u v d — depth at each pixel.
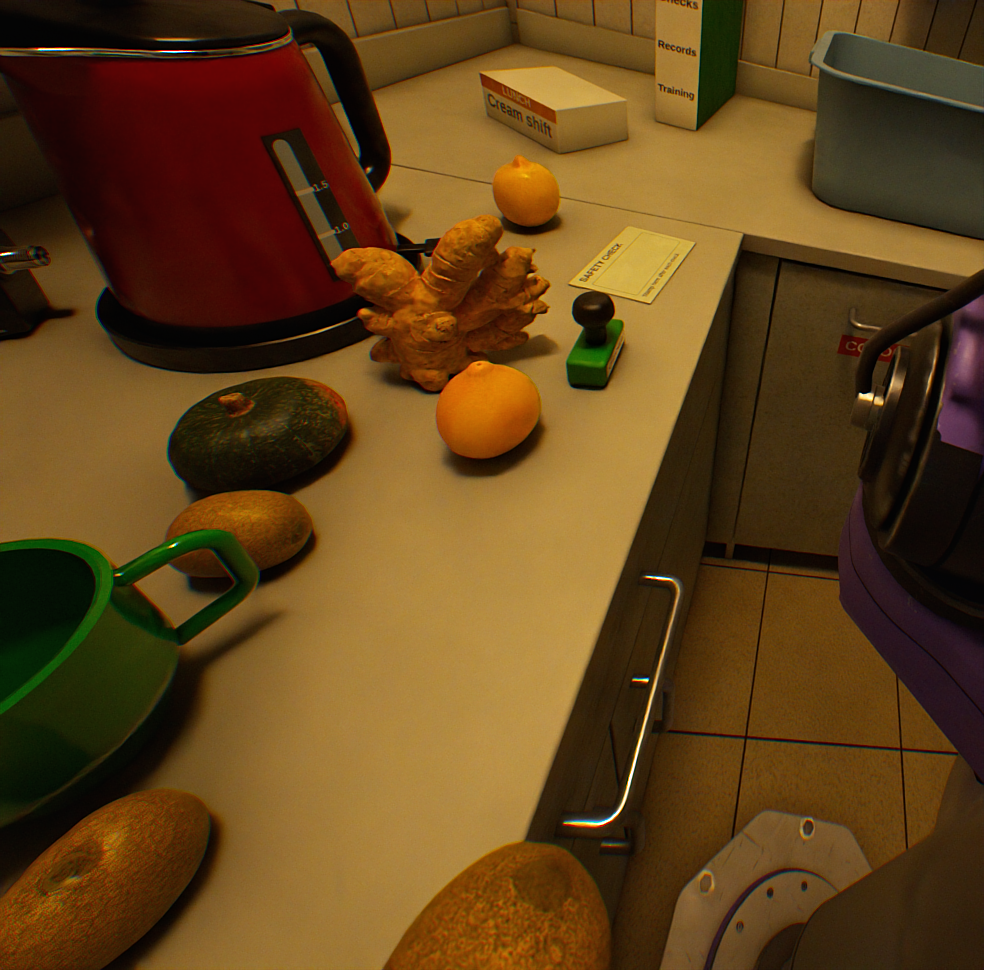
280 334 0.375
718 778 0.902
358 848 0.212
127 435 0.318
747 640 1.080
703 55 0.861
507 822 0.226
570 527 0.331
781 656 1.071
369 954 0.193
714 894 0.766
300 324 0.380
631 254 0.578
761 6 1.059
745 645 1.072
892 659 0.181
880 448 0.150
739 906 0.723
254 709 0.237
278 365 0.377
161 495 0.296
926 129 0.696
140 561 0.206
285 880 0.202
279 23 0.337
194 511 0.254
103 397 0.333
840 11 1.064
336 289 0.390
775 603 1.150
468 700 0.255
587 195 0.663
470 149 0.692
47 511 0.279
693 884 0.770
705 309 0.532
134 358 0.358
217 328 0.355
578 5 1.061
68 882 0.164
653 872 0.801
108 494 0.291
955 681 0.162
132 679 0.197
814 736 0.977
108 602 0.188
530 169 0.543
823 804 0.904
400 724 0.243
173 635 0.219
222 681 0.242
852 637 1.128
